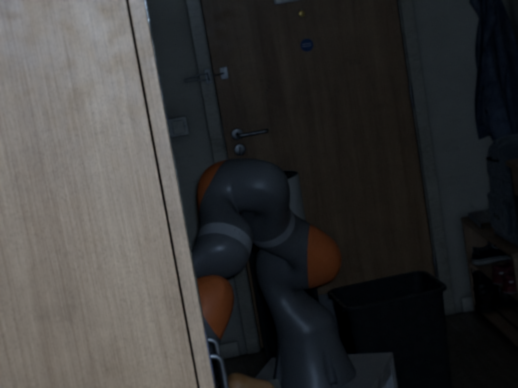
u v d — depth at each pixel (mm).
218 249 2928
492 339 5322
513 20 5305
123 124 1396
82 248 1416
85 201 1406
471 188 5646
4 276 1410
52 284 1419
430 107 5553
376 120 5535
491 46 5311
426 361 4539
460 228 5674
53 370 1437
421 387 4557
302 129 5500
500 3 5290
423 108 5536
